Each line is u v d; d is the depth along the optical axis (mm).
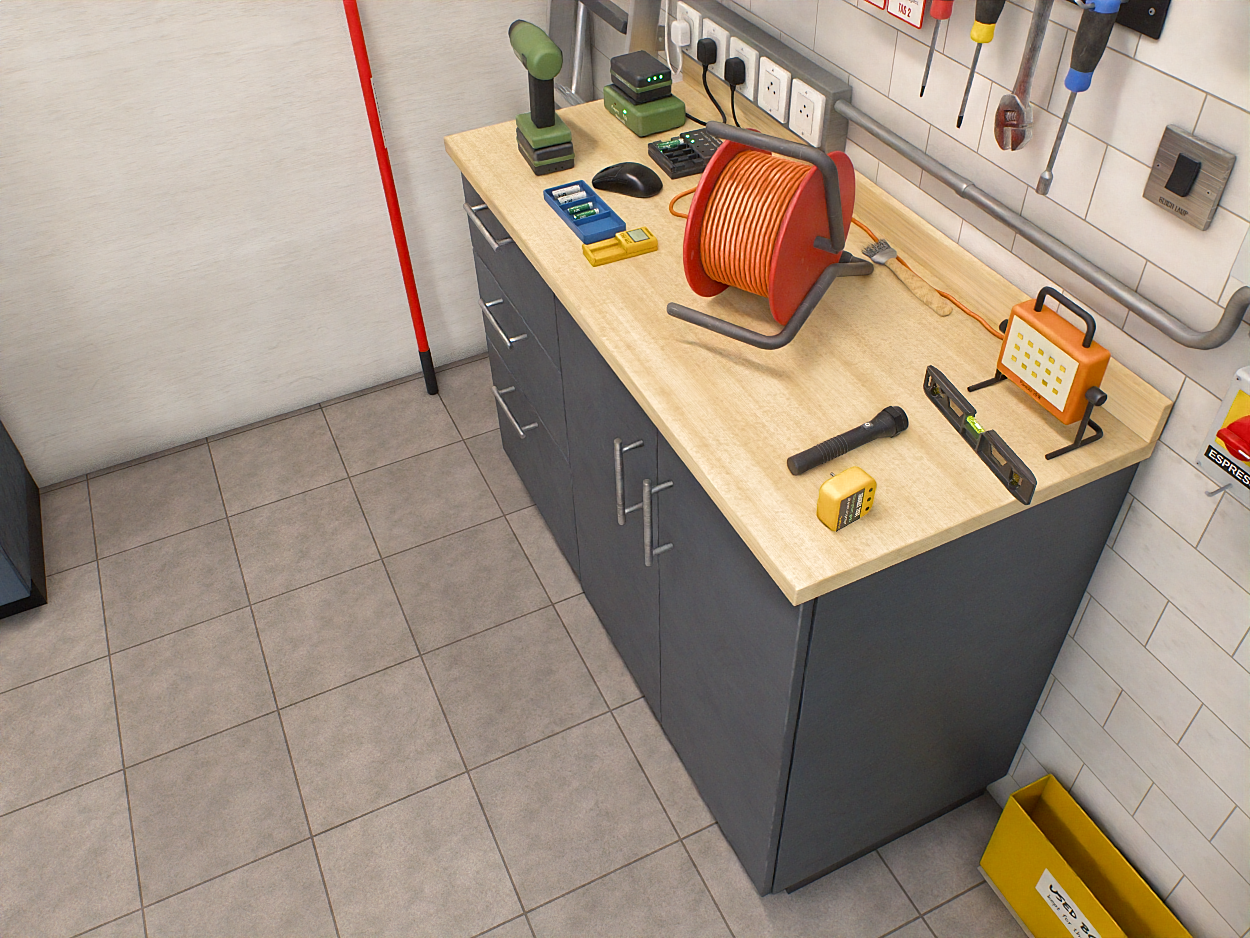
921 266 1551
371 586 2303
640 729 2013
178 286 2410
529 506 2468
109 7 2000
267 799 1931
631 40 2018
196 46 2111
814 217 1351
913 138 1500
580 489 1902
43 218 2187
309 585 2311
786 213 1285
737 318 1470
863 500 1155
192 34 2094
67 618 2265
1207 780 1364
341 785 1947
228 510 2493
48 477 2568
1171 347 1196
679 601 1566
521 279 1811
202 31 2099
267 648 2187
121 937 1750
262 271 2478
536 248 1625
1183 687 1351
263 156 2310
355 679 2122
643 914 1750
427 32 2298
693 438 1288
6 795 1953
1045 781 1661
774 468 1244
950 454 1251
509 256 1836
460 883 1801
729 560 1316
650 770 1948
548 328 1752
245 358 2603
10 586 2145
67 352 2391
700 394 1350
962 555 1242
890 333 1432
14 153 2086
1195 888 1453
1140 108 1130
